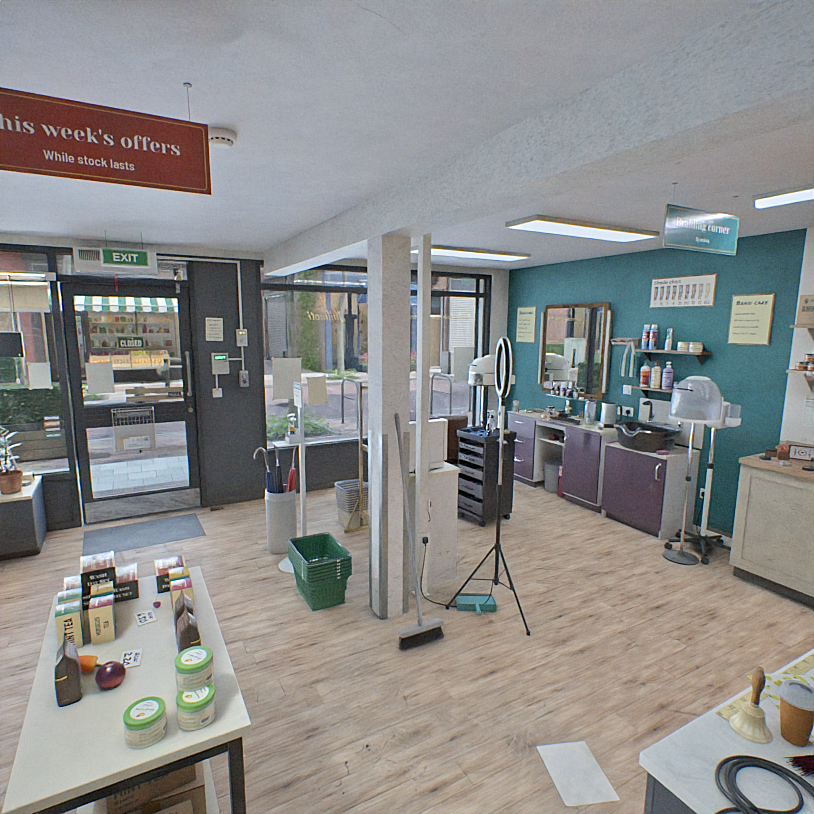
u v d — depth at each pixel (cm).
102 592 172.5
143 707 128.2
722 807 97.9
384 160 215.0
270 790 195.3
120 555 393.3
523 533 438.7
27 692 246.6
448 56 131.8
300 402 355.7
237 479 508.7
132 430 459.0
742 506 350.7
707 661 271.9
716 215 265.2
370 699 243.1
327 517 473.1
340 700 242.3
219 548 406.4
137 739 123.5
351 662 269.8
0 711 234.5
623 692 248.5
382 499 296.1
